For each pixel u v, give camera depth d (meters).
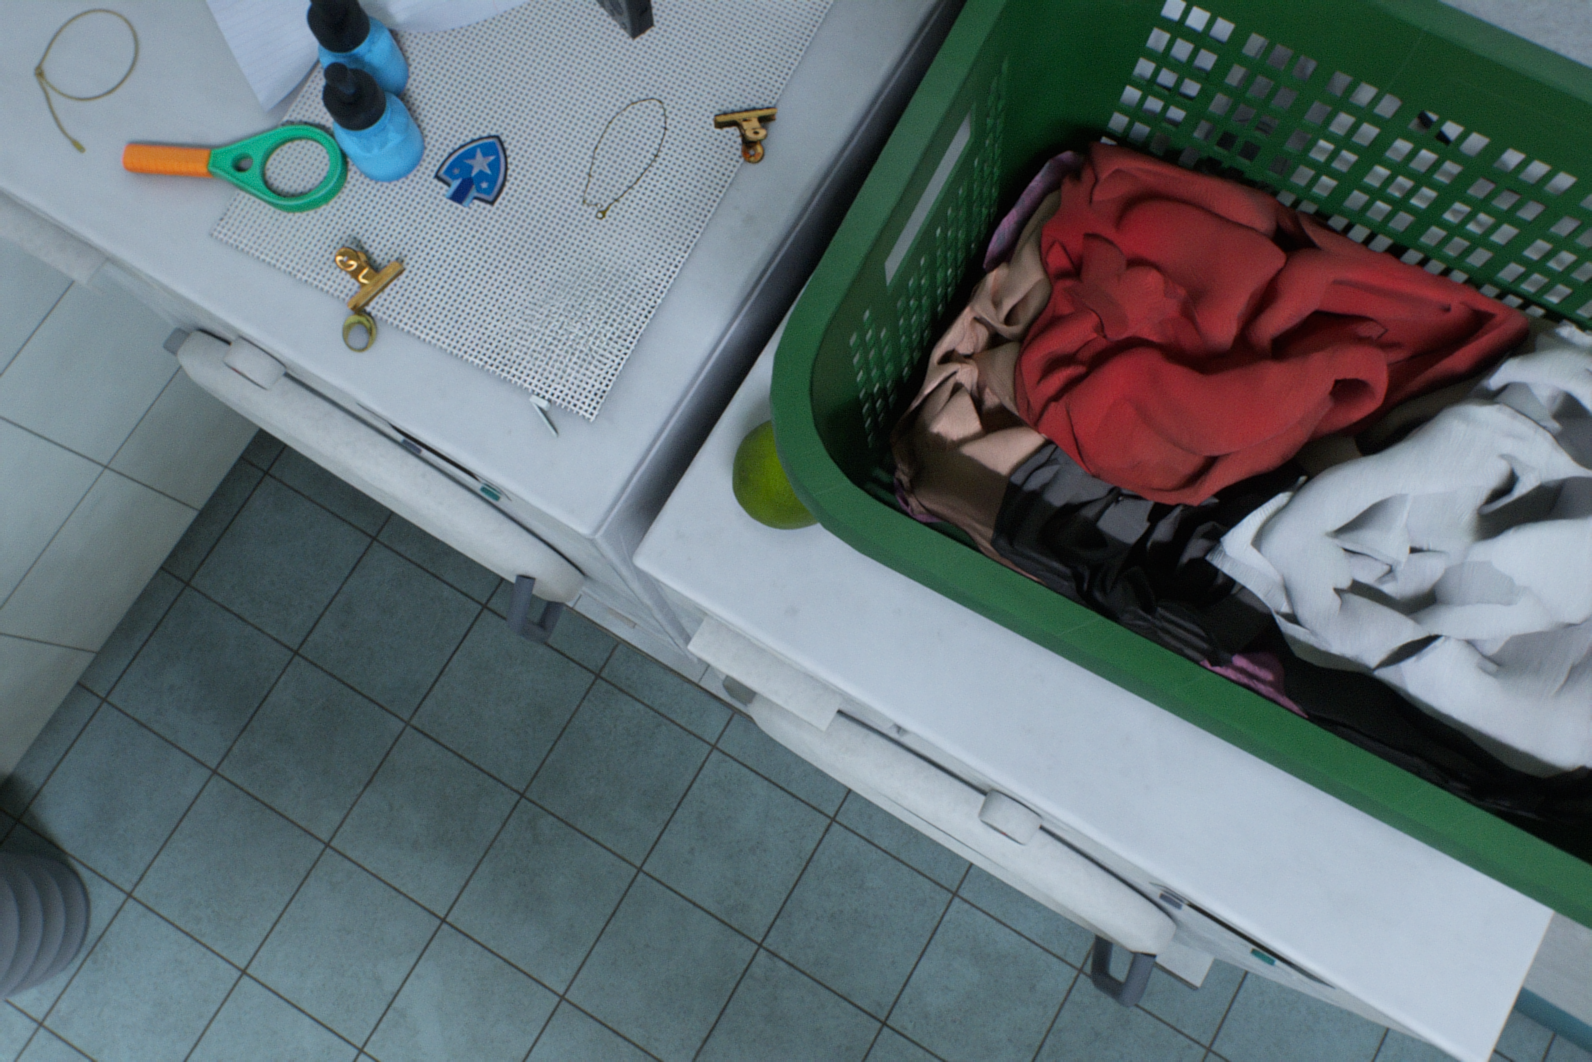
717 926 1.675
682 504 0.774
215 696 1.743
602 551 0.854
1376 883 0.723
